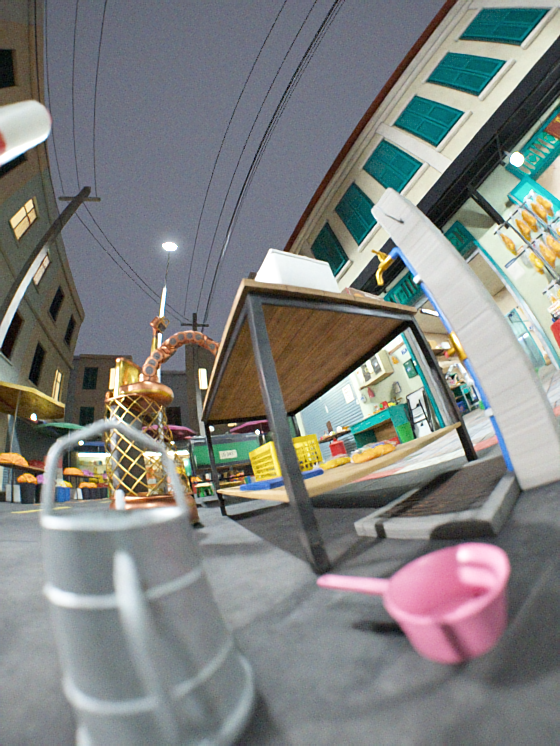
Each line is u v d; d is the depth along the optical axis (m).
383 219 0.723
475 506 0.340
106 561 0.089
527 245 1.962
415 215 0.616
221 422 1.772
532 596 0.098
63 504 2.048
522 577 0.131
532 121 1.680
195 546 0.170
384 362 4.565
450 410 0.893
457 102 2.764
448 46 2.423
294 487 0.444
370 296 1.177
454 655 0.076
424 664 0.082
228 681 0.072
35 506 1.418
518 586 0.122
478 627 0.083
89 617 0.056
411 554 0.323
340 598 0.244
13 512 0.829
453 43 2.302
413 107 3.575
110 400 1.177
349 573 0.324
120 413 1.209
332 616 0.199
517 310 6.200
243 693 0.069
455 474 0.637
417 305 4.323
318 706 0.060
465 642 0.079
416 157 3.856
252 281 0.692
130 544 0.110
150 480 1.567
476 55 2.054
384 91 3.887
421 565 0.200
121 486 0.972
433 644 0.090
